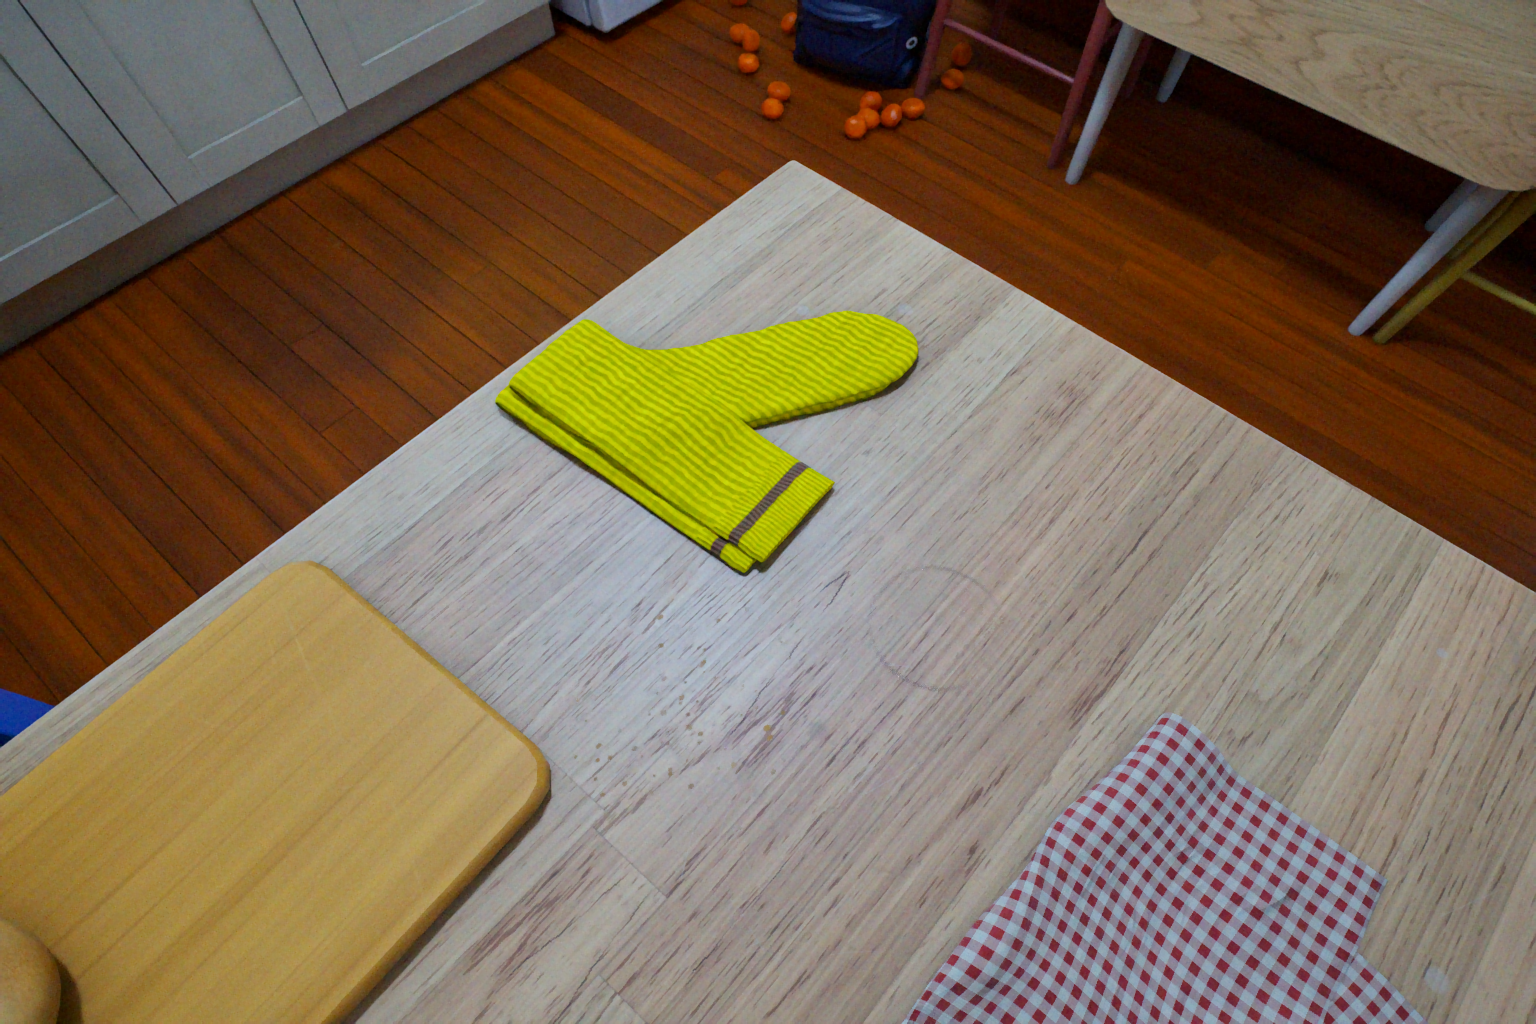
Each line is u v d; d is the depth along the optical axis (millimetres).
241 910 327
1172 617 408
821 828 359
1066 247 1783
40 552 1403
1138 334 1672
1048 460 450
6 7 1242
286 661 375
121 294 1676
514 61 2051
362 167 1862
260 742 358
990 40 1785
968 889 349
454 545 420
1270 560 424
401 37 1748
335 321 1651
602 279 1715
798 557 420
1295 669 397
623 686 387
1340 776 373
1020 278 1737
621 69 2043
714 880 349
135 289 1682
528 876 348
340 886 332
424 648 394
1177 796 356
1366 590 417
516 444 449
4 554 1399
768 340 473
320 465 1494
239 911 327
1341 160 1894
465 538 422
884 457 449
